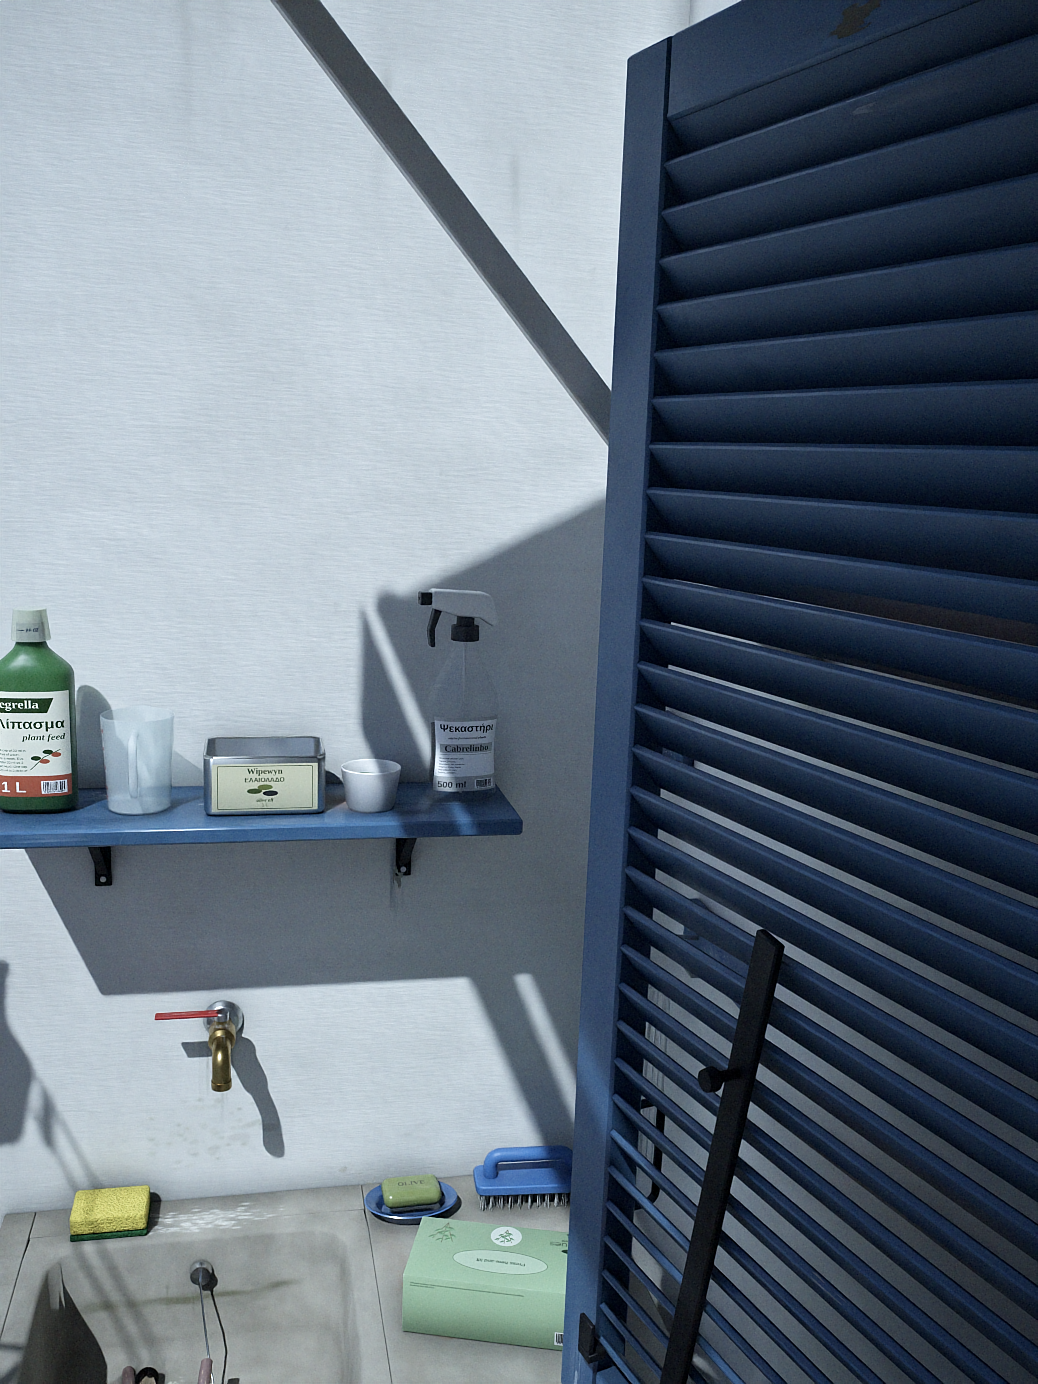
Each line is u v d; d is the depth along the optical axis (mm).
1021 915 641
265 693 1531
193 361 1436
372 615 1539
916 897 734
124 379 1424
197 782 1535
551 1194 1682
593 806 1032
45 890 1522
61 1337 1517
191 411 1447
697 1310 915
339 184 1431
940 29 663
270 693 1532
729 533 879
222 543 1484
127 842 1351
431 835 1423
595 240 1505
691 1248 916
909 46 685
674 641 925
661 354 908
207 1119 1627
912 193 701
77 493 1438
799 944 836
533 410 1530
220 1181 1648
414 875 1619
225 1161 1644
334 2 1391
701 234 878
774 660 813
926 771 707
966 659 674
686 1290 925
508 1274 1397
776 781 841
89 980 1556
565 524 1568
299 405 1471
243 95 1391
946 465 676
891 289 707
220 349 1440
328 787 1547
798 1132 840
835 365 759
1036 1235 642
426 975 1651
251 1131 1643
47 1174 1596
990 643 650
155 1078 1600
